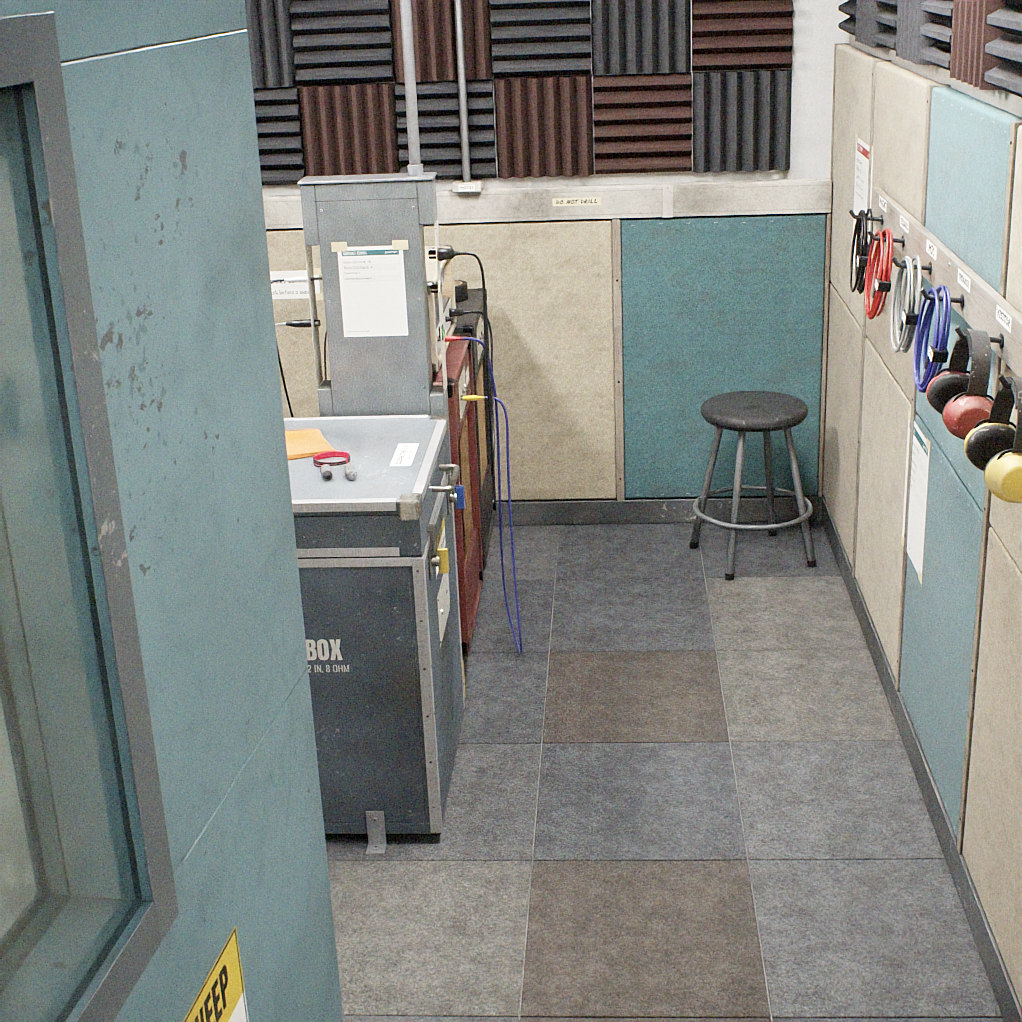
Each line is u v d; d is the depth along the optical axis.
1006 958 2.633
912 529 3.434
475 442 4.222
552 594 4.476
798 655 4.031
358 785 3.211
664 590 4.470
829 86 4.500
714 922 2.951
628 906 3.012
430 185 3.357
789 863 3.128
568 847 3.219
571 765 3.541
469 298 4.526
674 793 3.406
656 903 3.018
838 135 4.437
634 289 4.714
